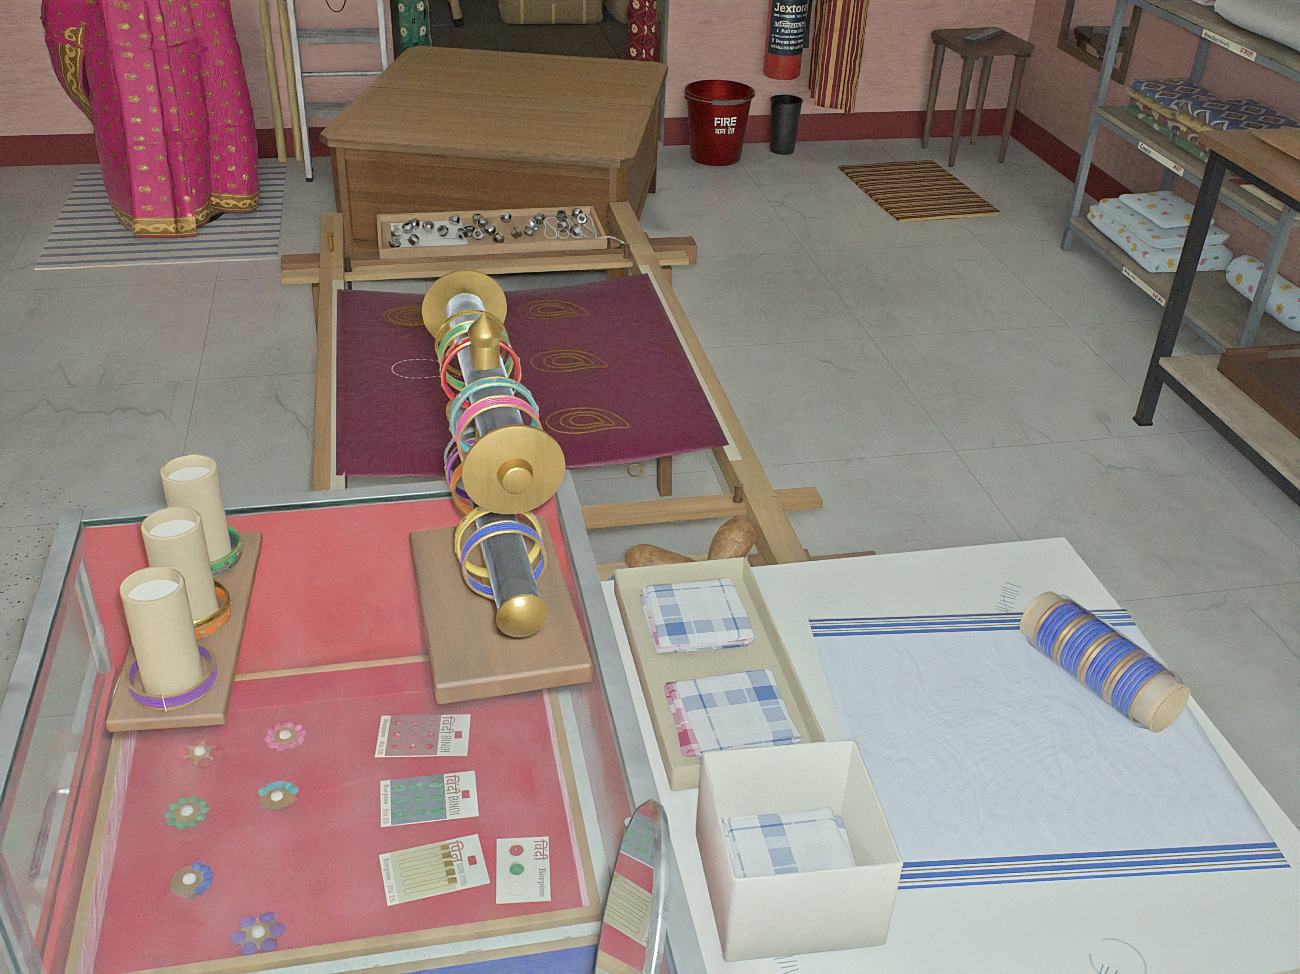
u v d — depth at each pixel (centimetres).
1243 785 119.7
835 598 141.0
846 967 101.6
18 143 445.0
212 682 102.2
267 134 460.3
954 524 285.3
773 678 126.3
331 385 205.6
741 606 134.4
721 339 357.1
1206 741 124.3
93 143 450.0
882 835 102.1
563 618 109.7
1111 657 125.5
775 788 110.5
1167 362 311.7
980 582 144.4
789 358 349.0
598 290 240.5
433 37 612.1
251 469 293.4
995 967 102.1
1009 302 384.6
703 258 403.7
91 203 421.7
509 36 618.7
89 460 294.1
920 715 125.9
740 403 327.3
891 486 297.4
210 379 327.6
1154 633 255.8
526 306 234.5
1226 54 383.4
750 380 337.8
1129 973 102.1
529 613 93.5
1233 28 332.7
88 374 327.4
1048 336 366.3
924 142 500.0
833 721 124.8
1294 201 263.1
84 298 363.9
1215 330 346.1
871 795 104.4
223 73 389.3
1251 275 359.2
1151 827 114.9
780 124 482.1
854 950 102.9
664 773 118.3
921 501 292.6
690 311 371.3
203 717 99.8
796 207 443.5
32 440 300.3
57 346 339.4
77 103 397.7
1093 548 279.6
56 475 288.4
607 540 275.4
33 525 272.3
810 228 427.9
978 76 503.1
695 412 202.7
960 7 486.2
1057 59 478.6
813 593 141.6
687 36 471.4
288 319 357.6
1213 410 295.0
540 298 237.4
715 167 474.4
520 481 88.8
